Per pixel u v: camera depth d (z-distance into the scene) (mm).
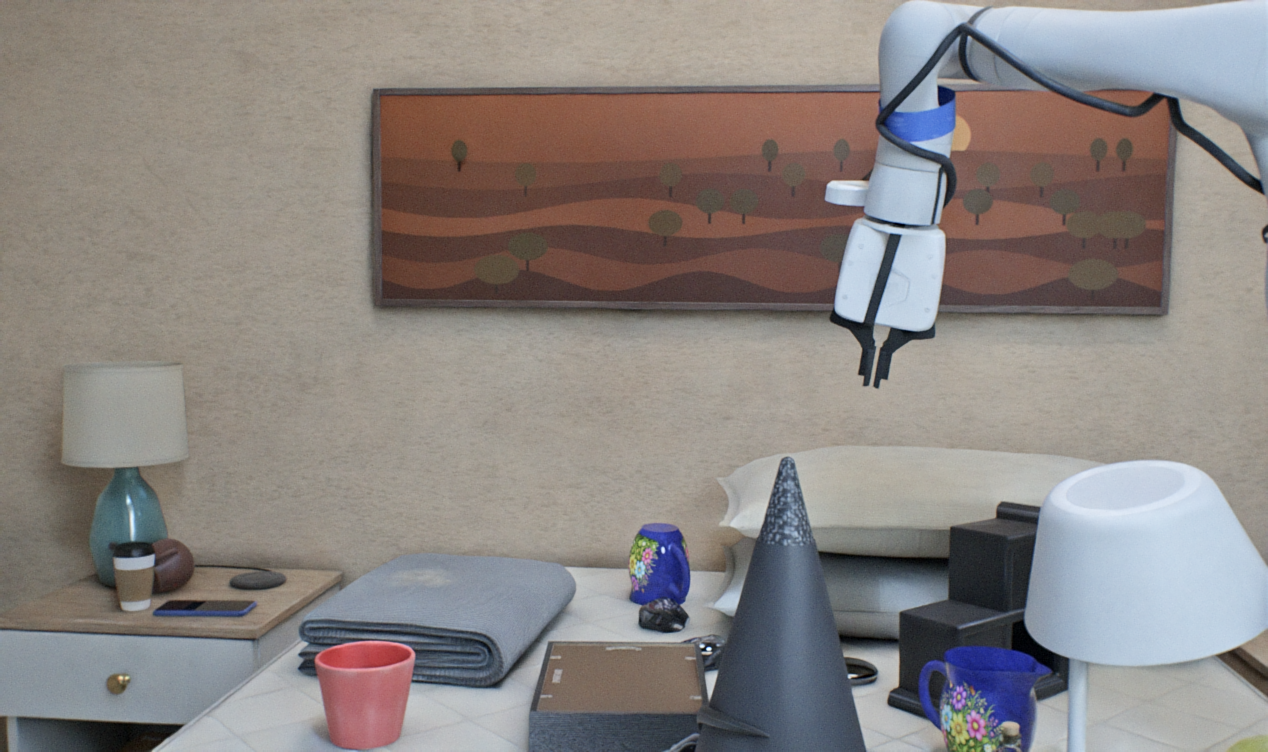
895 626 1655
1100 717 1405
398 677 1287
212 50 2196
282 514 2257
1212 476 2073
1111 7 2026
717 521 2171
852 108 2058
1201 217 2039
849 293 1178
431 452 2216
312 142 2191
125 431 2022
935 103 1092
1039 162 2033
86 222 2249
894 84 1103
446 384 2202
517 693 1472
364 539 2244
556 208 2126
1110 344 2073
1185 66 885
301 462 2244
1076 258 2040
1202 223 2040
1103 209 2029
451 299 2160
